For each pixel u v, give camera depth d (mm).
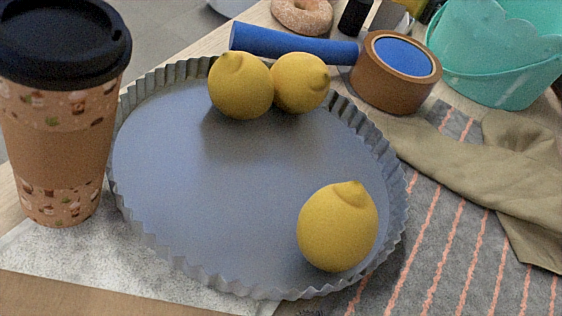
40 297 333
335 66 633
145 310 347
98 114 300
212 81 469
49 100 273
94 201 376
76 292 342
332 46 583
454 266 459
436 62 604
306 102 498
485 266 470
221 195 436
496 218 520
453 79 671
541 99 727
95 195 371
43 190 336
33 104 275
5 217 373
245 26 553
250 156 478
